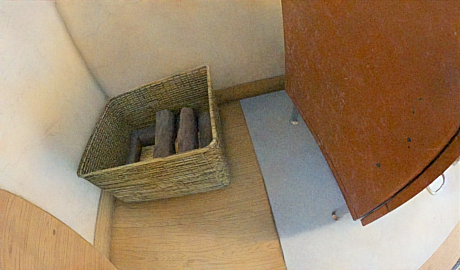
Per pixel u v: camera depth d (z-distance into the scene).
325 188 0.519
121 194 0.552
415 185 0.141
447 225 0.225
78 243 0.267
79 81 0.561
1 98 0.178
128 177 0.459
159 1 0.510
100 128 0.612
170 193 0.578
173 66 0.726
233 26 0.638
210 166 0.470
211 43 0.680
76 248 0.253
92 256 0.282
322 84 0.365
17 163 0.227
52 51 0.391
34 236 0.161
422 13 0.074
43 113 0.359
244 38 0.683
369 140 0.241
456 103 0.067
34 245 0.148
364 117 0.244
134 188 0.523
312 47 0.353
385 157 0.204
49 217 0.227
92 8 0.442
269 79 0.846
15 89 0.234
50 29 0.357
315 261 0.376
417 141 0.135
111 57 0.623
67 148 0.455
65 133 0.457
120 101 0.721
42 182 0.309
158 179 0.487
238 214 0.532
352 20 0.195
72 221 0.377
